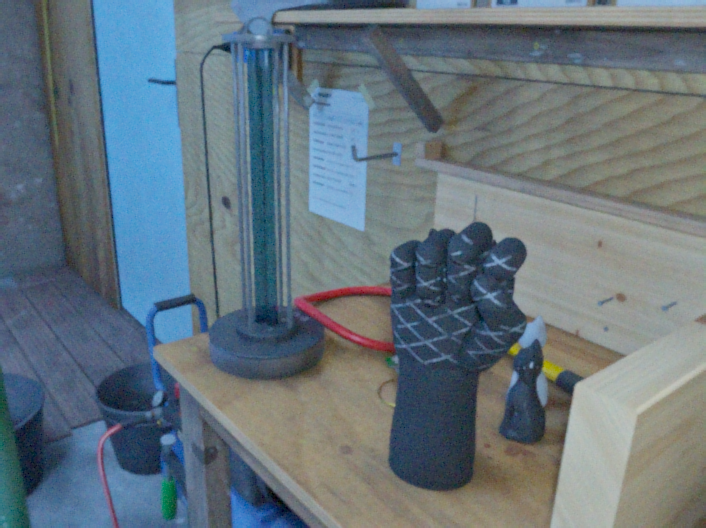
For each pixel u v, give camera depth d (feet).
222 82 5.840
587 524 1.501
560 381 2.625
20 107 10.592
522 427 2.274
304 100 4.648
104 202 9.335
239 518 4.487
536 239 3.231
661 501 1.625
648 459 1.470
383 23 3.218
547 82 3.245
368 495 2.011
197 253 7.011
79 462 6.456
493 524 1.903
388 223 4.384
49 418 7.114
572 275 3.104
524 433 2.276
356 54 4.308
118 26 7.895
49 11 9.720
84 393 7.609
